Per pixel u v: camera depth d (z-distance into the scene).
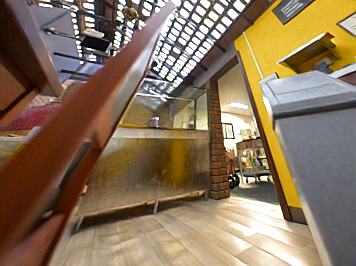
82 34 4.168
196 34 3.378
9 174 0.091
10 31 0.254
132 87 0.402
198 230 1.130
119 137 1.834
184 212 1.565
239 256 0.793
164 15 0.316
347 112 0.419
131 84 0.348
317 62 1.389
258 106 1.880
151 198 1.645
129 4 1.886
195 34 3.371
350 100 0.432
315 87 0.541
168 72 4.552
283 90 0.598
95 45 3.028
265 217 1.275
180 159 2.074
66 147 0.112
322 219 0.312
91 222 1.483
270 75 1.836
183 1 2.917
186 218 1.392
